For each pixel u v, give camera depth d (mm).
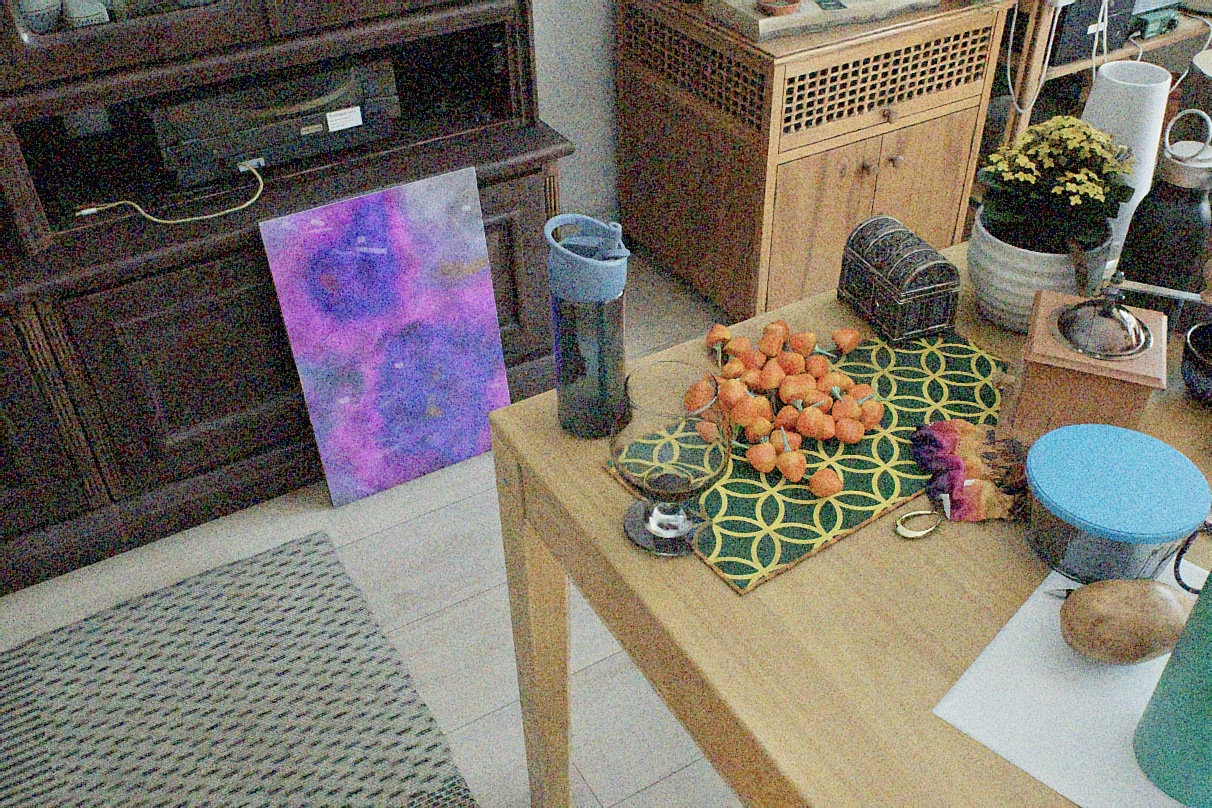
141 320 1870
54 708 1798
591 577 1076
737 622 939
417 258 2027
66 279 1760
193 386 1995
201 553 2080
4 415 1838
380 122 2042
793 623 937
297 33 1851
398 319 2061
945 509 1031
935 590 962
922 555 996
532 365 2380
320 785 1673
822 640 921
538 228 2200
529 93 2122
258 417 2091
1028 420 1100
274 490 2187
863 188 2429
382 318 2043
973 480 1043
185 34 1751
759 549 1003
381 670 1843
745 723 859
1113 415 1061
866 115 2315
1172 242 1097
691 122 2450
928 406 1163
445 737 1742
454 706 1789
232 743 1736
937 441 1087
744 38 2174
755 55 2143
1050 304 1110
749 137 2273
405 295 2047
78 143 2110
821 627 932
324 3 1835
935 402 1168
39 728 1768
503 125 2145
